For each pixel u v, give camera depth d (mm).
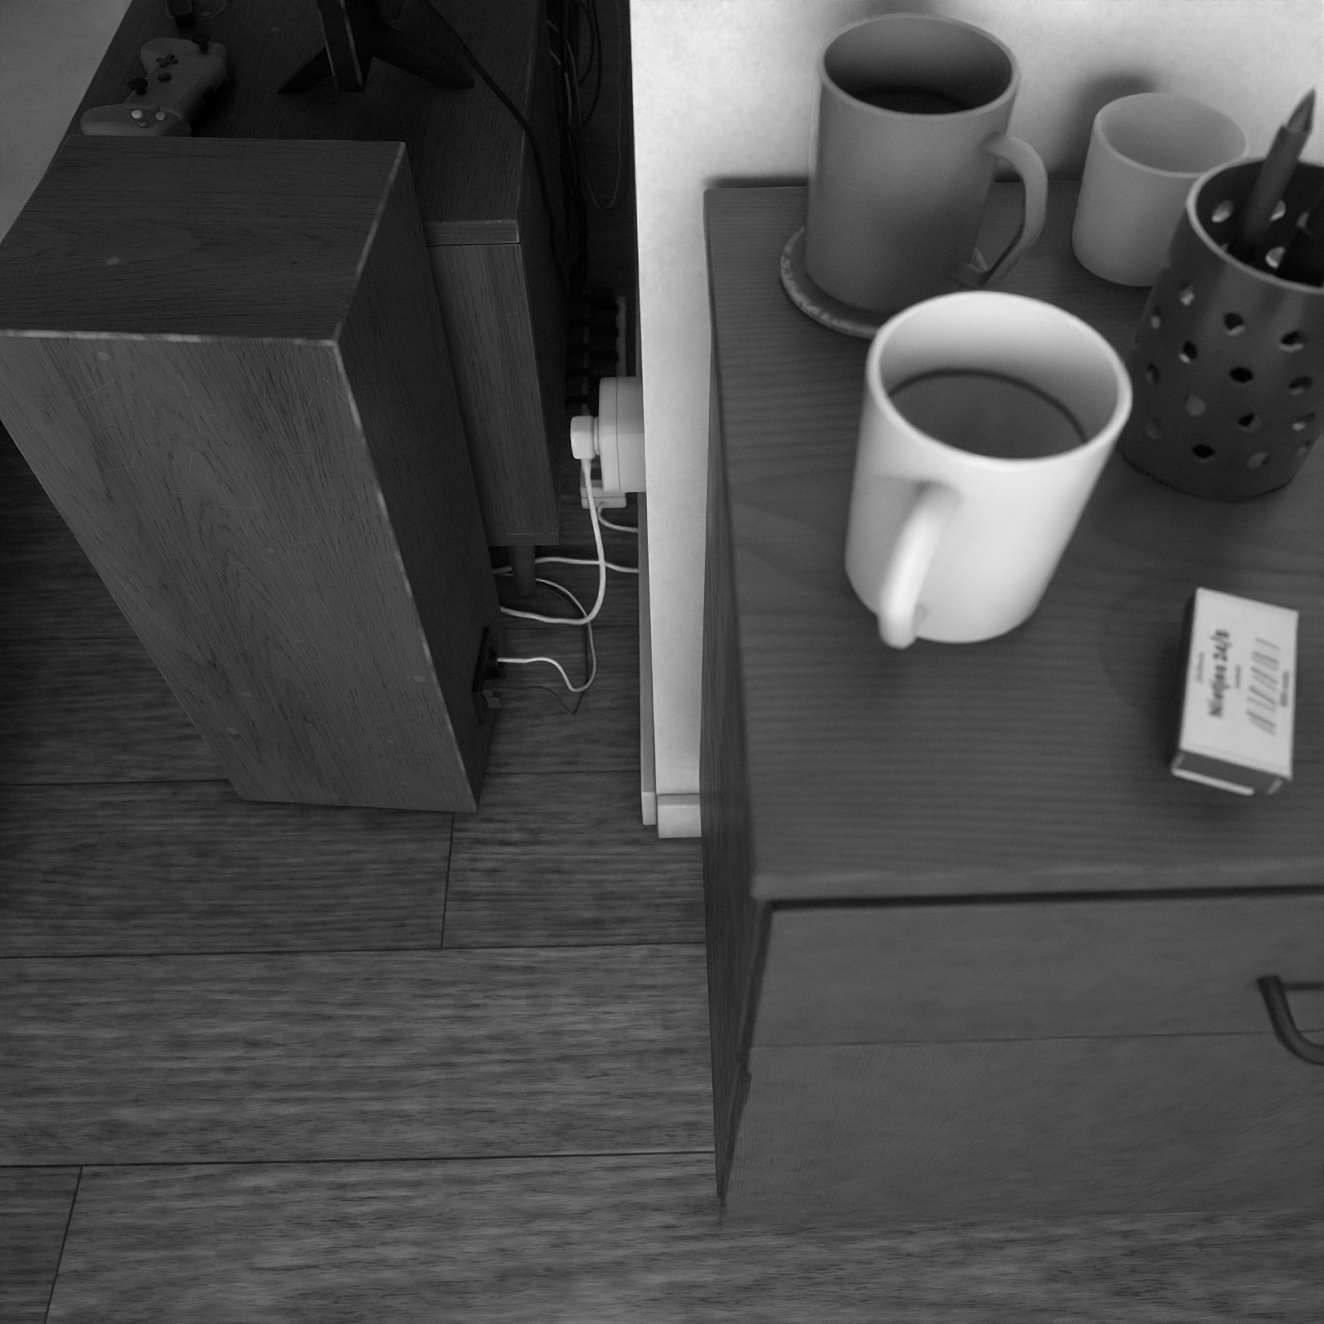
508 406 1105
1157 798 388
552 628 1353
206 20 1139
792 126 585
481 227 947
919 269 500
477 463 1165
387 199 797
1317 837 379
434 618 985
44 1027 1091
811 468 476
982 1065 538
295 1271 971
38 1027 1091
